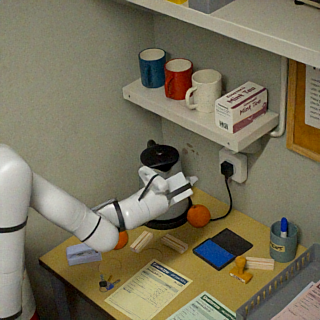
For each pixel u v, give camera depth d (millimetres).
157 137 2348
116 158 2249
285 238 1977
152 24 2124
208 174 2275
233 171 2115
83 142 2119
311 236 2044
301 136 1862
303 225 2048
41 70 1902
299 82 1779
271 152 2003
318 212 1975
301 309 1883
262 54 1851
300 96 1799
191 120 1922
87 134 2118
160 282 2021
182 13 1563
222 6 1527
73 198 1476
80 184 2182
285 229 1996
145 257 2109
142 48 2135
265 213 2152
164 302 1959
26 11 1795
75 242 2193
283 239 1980
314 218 1999
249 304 1861
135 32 2088
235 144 1830
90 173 2194
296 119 1847
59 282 2201
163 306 1948
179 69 2028
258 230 2153
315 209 1978
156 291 1995
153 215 1613
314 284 1949
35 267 2190
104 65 2055
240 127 1856
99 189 2252
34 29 1834
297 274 1985
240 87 1882
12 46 1807
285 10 1485
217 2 1510
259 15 1479
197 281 2011
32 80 1895
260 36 1422
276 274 2002
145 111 2256
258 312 1894
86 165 2167
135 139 2276
